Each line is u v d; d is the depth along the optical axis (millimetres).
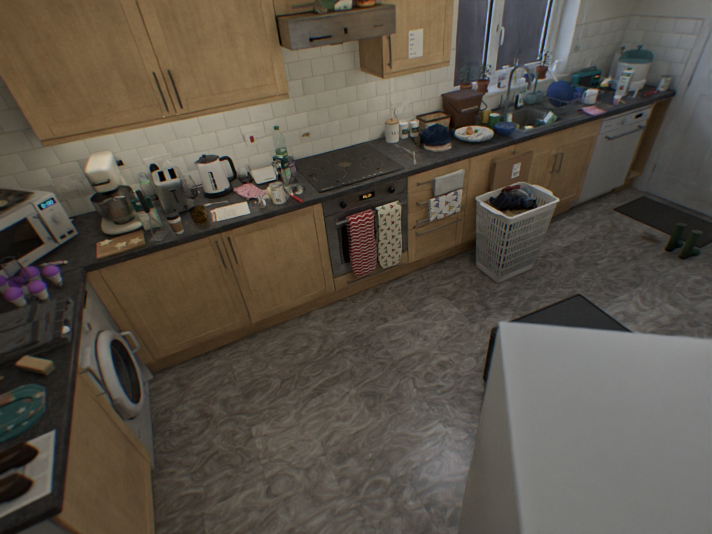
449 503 1802
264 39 2013
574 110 3145
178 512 1855
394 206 2516
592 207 3690
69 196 2256
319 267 2600
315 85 2550
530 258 2955
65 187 2198
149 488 1766
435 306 2806
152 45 1820
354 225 2435
